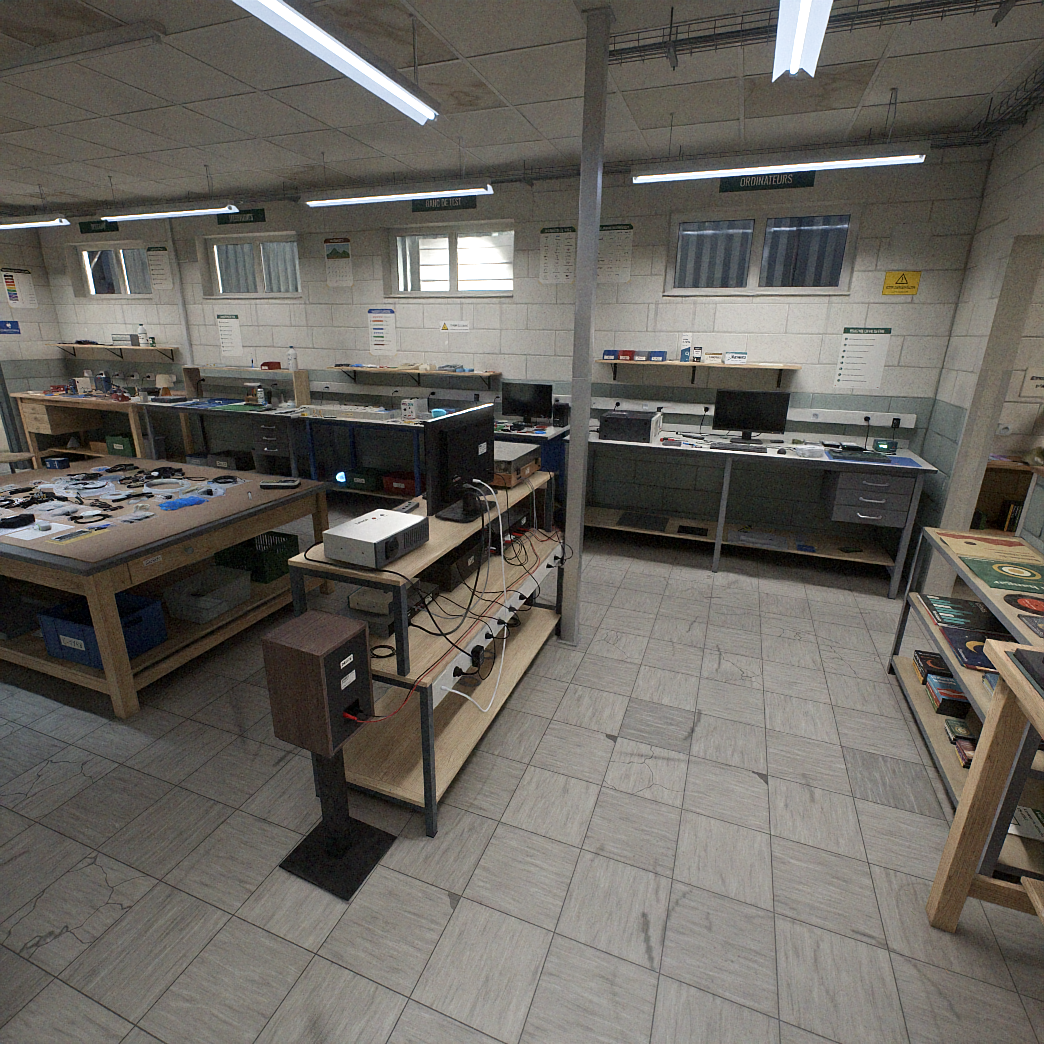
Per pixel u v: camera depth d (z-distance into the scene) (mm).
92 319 6689
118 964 1535
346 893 1722
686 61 2695
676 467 4745
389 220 5032
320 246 5349
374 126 3623
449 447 2044
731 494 4650
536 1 2228
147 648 2715
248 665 2908
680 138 3748
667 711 2607
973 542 2495
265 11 1736
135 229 6080
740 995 1487
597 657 3033
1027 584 2073
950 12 2254
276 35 2521
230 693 2682
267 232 5515
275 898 1720
